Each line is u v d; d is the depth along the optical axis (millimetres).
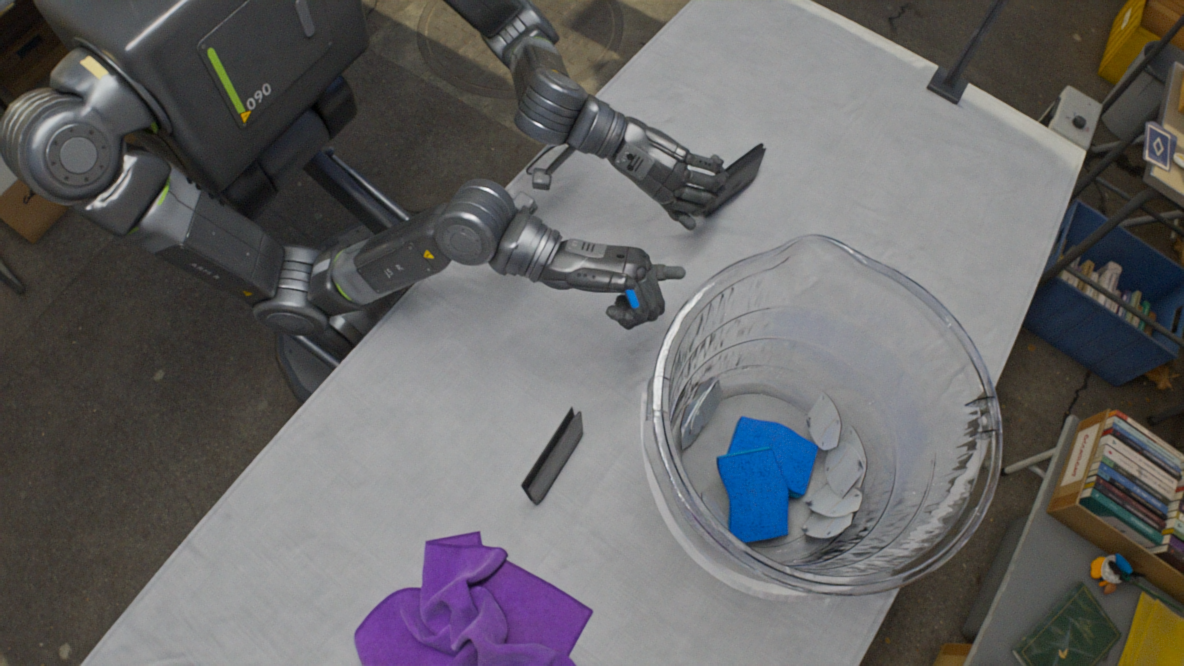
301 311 770
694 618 710
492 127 1913
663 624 707
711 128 1003
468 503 763
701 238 918
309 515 753
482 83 1986
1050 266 1490
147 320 1641
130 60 508
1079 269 1595
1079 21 2197
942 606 1362
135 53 507
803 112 1020
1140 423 1537
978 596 1358
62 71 512
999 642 1069
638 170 773
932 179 969
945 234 927
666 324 862
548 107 723
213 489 1459
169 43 531
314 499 761
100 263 1714
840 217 936
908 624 1347
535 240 653
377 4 2148
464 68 2013
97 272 1702
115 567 1372
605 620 709
